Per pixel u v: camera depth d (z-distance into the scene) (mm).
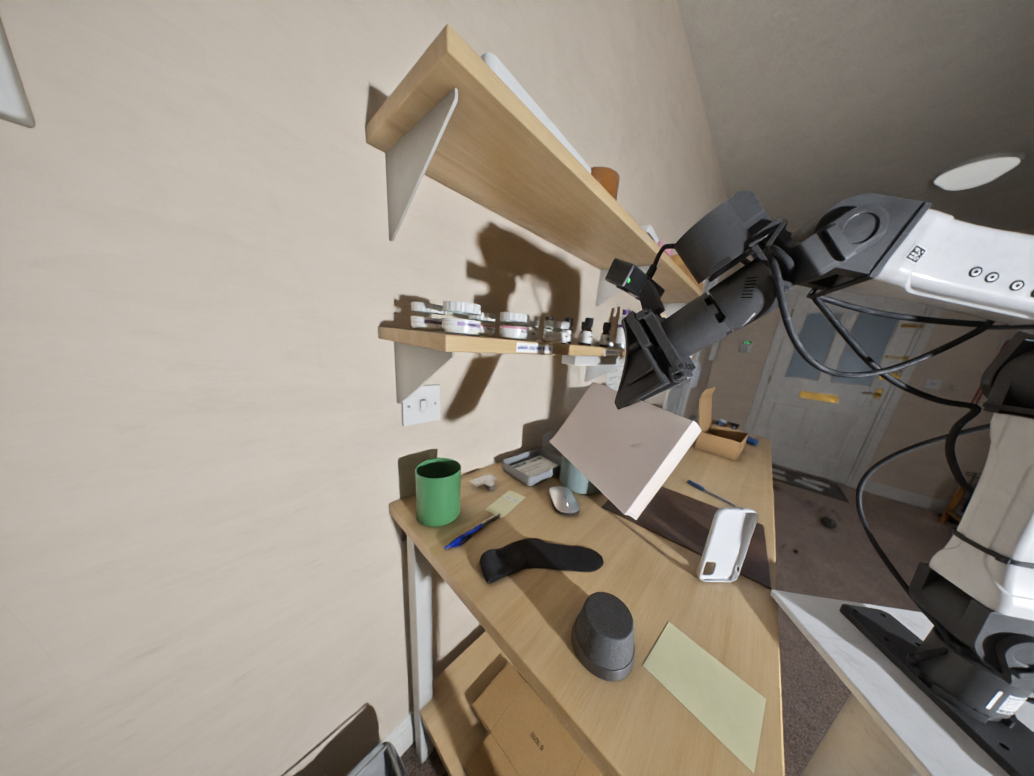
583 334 668
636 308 1321
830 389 2918
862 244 224
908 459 2636
